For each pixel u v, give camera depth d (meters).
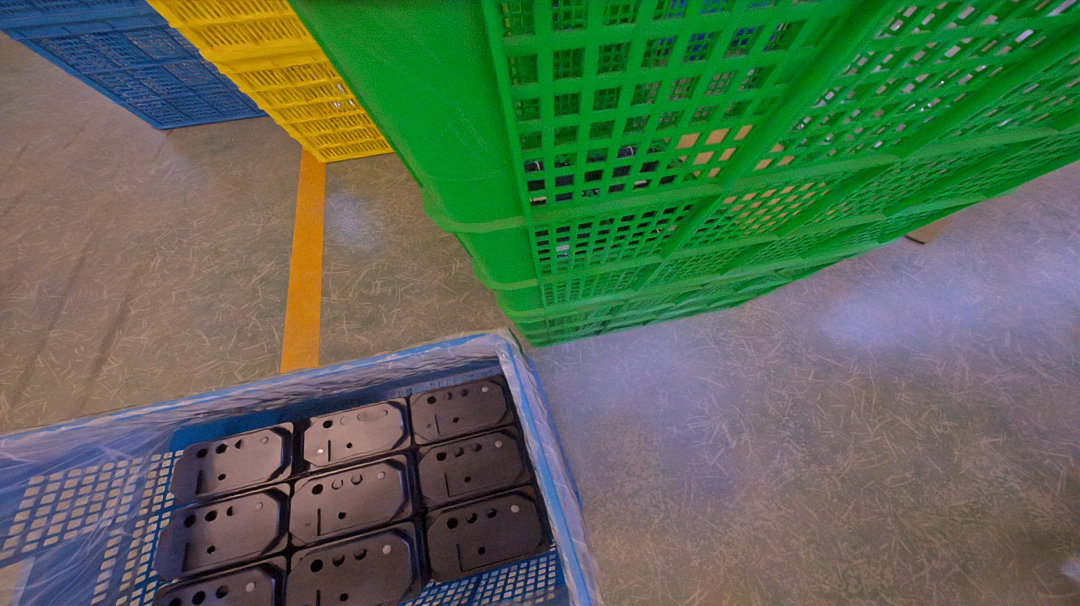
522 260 0.260
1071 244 0.992
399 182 1.194
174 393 0.807
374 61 0.094
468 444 0.520
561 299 0.414
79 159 1.299
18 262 1.032
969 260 0.969
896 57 0.421
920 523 0.646
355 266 0.999
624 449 0.724
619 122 0.137
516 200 0.176
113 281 0.987
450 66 0.099
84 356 0.863
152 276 0.994
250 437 0.511
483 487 0.492
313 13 0.085
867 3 0.106
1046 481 0.678
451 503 0.503
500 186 0.161
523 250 0.242
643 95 0.665
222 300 0.945
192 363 0.847
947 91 0.165
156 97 1.266
